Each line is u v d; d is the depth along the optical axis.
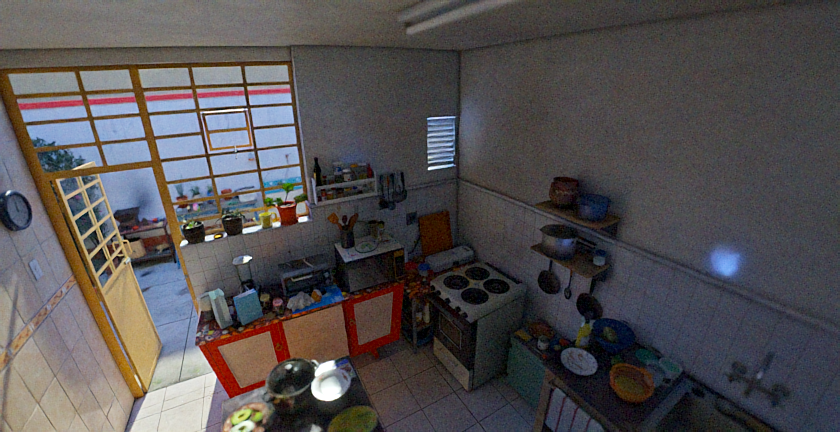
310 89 2.335
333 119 2.485
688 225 1.510
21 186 1.655
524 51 2.224
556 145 2.144
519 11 1.383
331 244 2.772
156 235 4.738
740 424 1.312
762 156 1.215
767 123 1.182
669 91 1.480
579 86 1.907
